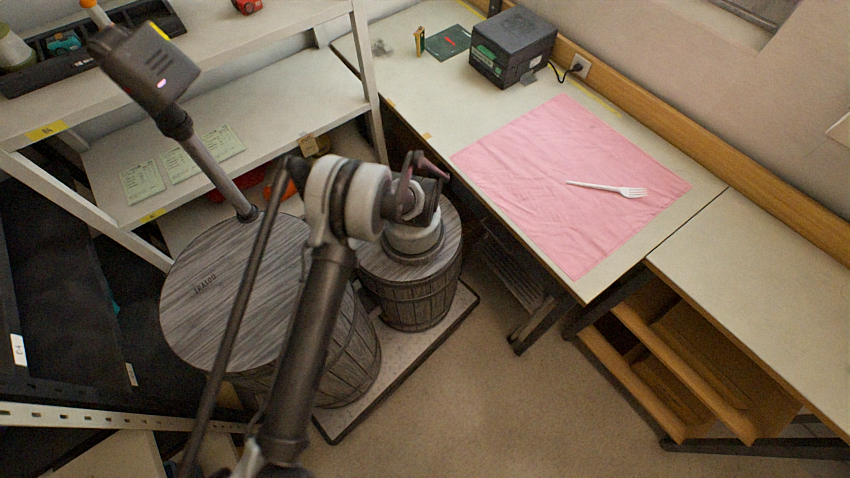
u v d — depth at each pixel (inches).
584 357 65.46
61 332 35.29
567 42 50.20
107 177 44.43
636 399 56.86
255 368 27.29
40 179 32.84
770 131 37.47
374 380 56.84
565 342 66.80
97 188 43.65
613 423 60.33
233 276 30.83
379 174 19.06
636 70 45.51
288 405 17.58
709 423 54.55
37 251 39.67
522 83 51.41
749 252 38.28
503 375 64.28
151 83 18.93
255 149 46.12
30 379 23.93
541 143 46.04
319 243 18.91
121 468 29.75
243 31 35.82
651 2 40.19
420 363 61.42
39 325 35.67
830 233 36.83
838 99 32.17
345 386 44.29
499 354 66.02
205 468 41.71
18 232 40.89
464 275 73.57
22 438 30.95
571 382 63.50
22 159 31.54
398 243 40.22
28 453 30.40
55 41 32.55
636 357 59.31
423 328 60.07
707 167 43.42
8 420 21.11
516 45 46.68
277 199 18.11
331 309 18.84
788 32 32.54
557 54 52.44
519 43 46.86
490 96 50.45
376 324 62.69
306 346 18.14
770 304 35.57
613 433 59.64
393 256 42.19
